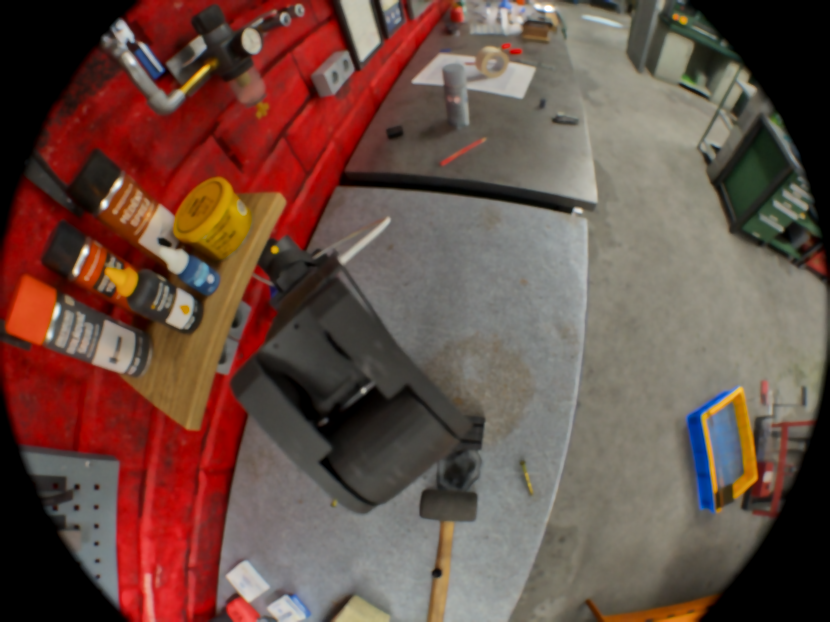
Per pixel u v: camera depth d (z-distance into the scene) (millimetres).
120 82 197
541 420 528
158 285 234
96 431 269
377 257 701
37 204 150
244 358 621
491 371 575
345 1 537
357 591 455
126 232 243
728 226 1438
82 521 193
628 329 1385
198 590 424
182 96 261
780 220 981
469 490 506
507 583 422
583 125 763
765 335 1139
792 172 682
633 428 1216
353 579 466
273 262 388
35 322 136
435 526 490
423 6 966
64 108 138
